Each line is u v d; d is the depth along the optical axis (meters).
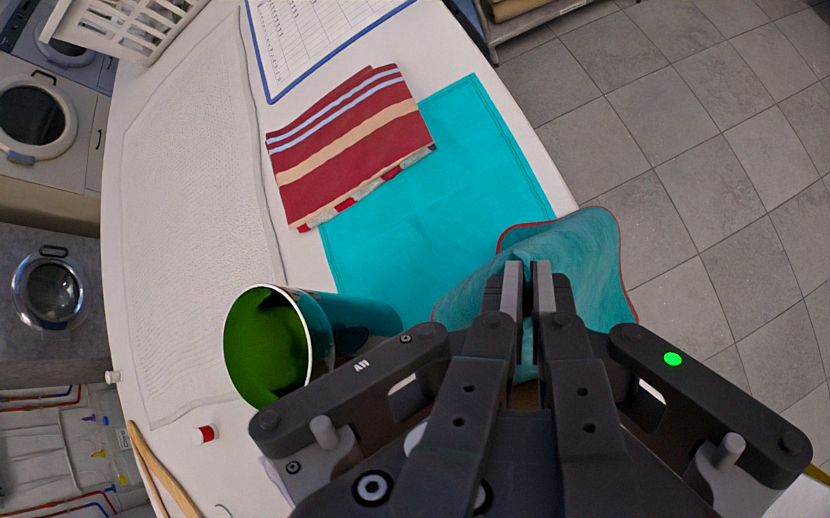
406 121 0.291
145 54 0.588
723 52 0.930
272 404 0.077
